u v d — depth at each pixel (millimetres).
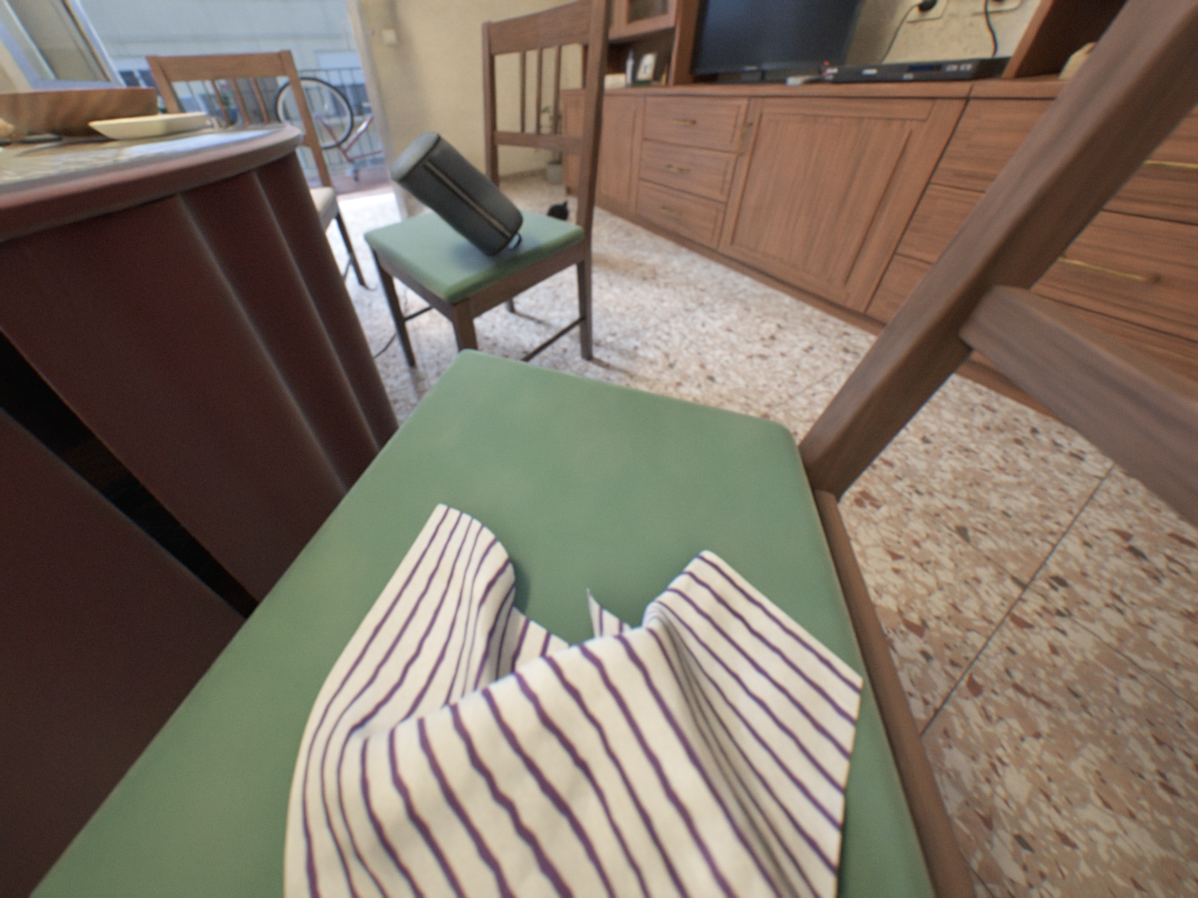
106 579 266
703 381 969
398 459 330
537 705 161
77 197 222
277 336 412
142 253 269
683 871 131
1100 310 690
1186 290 607
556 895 139
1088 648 500
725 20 1418
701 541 258
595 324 1221
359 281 1553
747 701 188
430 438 348
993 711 457
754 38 1332
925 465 735
